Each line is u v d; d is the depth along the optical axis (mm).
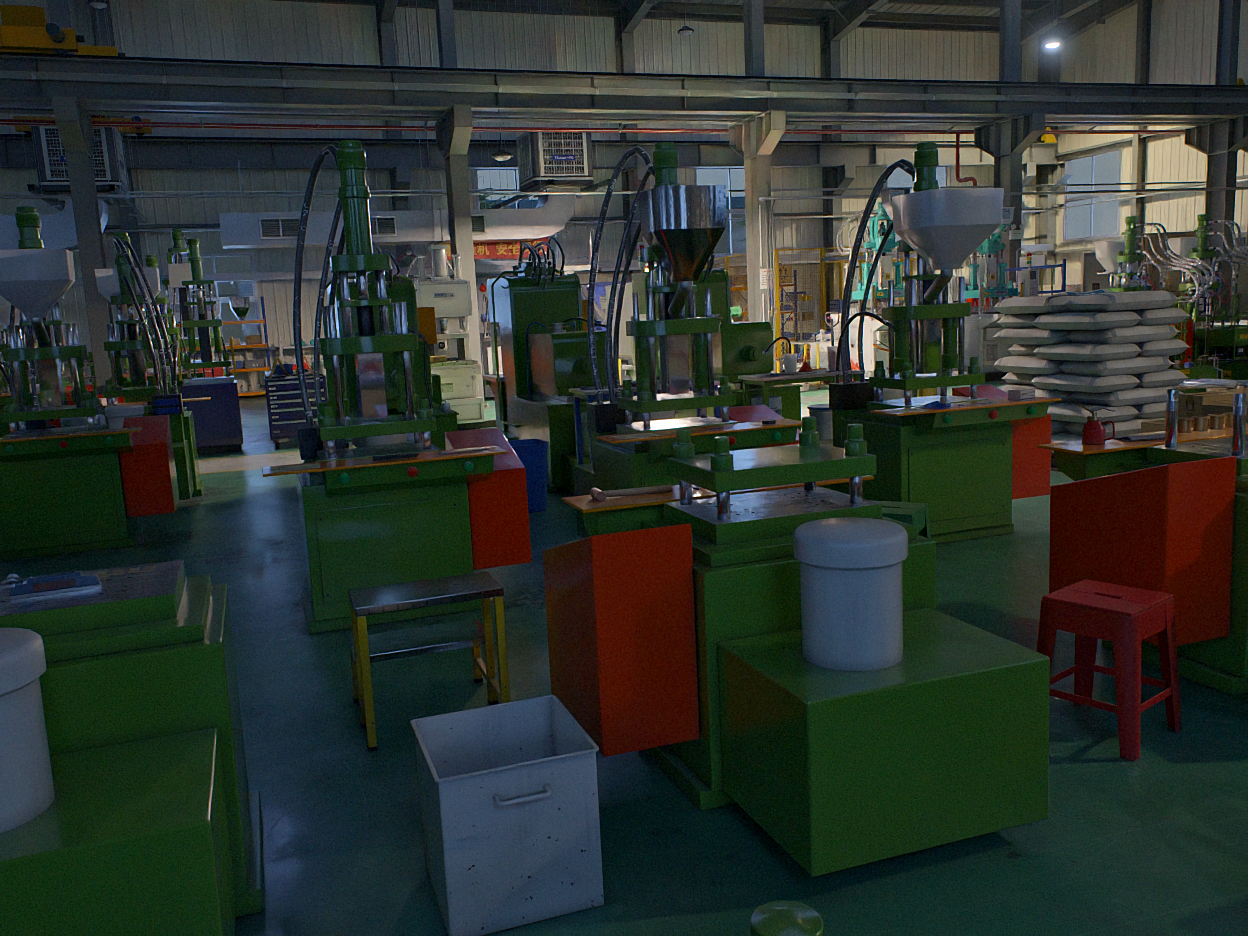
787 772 2553
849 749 2475
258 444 12727
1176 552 3492
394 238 17162
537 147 17559
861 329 6406
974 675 2571
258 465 10808
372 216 16960
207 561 6471
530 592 5367
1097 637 3207
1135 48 23972
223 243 16311
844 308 6351
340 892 2646
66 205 15540
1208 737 3294
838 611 2593
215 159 19817
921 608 3103
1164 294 7846
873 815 2522
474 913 2413
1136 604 3201
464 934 2412
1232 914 2383
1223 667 3665
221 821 2290
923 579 3093
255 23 20337
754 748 2720
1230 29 20296
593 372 5917
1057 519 3928
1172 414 3928
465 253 15757
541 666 4238
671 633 2903
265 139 20059
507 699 3631
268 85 14131
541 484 7479
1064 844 2703
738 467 3049
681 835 2836
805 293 22653
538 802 2432
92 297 14165
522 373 9388
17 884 1900
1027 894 2490
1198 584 3543
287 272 20504
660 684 2912
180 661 2420
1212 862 2595
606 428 5871
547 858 2458
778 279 20120
